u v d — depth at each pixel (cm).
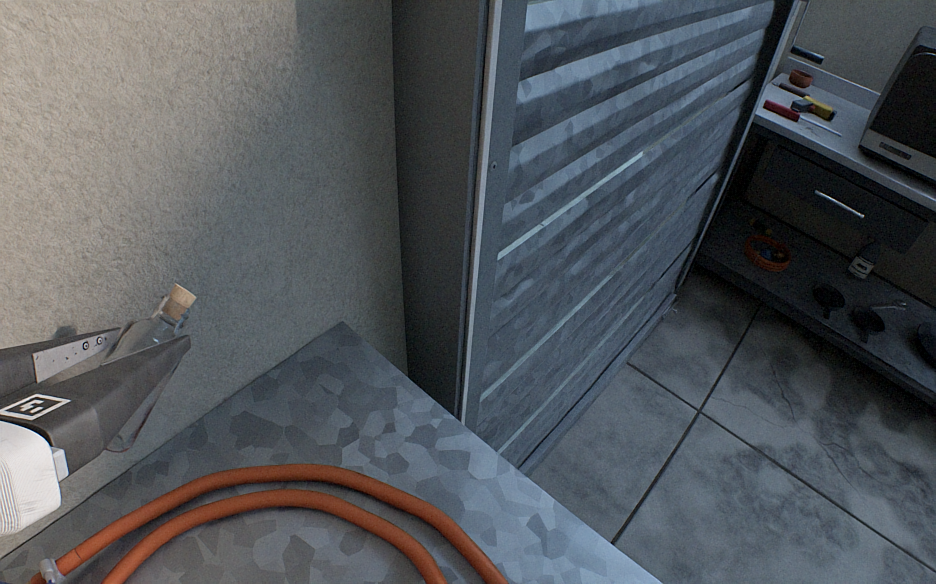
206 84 29.4
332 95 37.8
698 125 102.7
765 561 121.1
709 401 159.0
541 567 36.9
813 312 167.9
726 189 163.7
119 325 33.0
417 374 70.0
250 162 35.3
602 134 68.2
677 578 118.5
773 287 176.1
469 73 35.5
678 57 75.7
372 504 39.8
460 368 61.6
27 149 22.7
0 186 22.5
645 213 103.8
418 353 66.2
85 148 25.3
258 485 40.0
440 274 52.4
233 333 42.6
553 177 64.8
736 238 196.2
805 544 124.1
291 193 39.9
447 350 60.1
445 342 59.4
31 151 22.9
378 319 59.4
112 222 29.0
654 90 75.0
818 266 187.7
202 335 39.9
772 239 191.6
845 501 133.3
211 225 35.4
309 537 37.3
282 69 33.1
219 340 41.7
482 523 39.2
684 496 135.1
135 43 24.4
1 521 11.2
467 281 51.2
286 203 40.0
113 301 31.7
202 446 41.9
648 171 90.5
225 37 28.6
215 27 27.7
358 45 36.9
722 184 149.0
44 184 24.3
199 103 29.7
